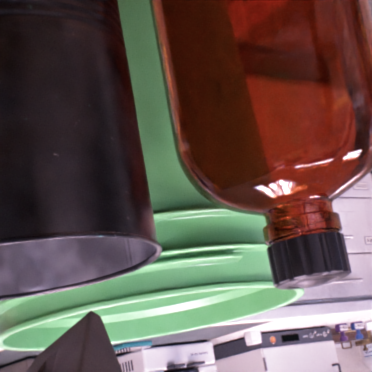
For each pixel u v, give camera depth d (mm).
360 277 2879
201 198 460
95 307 438
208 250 447
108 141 309
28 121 294
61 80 303
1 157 288
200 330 2562
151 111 468
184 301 595
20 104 294
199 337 2748
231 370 2995
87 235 289
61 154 295
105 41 324
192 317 595
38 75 299
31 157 290
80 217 291
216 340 2935
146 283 441
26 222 284
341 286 2820
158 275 442
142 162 330
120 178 308
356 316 2950
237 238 463
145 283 441
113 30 333
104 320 592
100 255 372
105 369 95
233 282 449
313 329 3028
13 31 301
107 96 315
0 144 289
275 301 554
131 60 475
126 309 596
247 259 463
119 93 323
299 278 369
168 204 453
